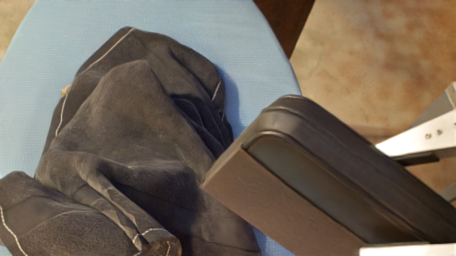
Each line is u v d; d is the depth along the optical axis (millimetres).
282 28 834
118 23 574
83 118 506
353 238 272
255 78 554
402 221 245
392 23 1554
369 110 1480
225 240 466
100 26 573
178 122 470
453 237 247
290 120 246
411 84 1500
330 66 1517
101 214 423
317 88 1500
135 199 446
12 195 417
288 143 247
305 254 316
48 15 579
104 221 412
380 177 246
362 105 1484
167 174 457
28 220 409
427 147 246
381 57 1524
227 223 465
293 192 269
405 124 1468
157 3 580
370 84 1501
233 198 311
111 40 557
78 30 573
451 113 241
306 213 278
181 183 464
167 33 570
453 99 599
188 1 581
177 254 412
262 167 268
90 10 579
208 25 572
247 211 314
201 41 567
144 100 475
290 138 245
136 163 470
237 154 275
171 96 527
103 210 414
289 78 555
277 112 250
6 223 412
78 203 441
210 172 319
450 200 1218
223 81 546
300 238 303
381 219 250
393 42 1537
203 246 468
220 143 519
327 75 1510
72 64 562
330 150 245
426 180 1424
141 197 447
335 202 257
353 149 247
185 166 477
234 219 463
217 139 519
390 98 1489
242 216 324
